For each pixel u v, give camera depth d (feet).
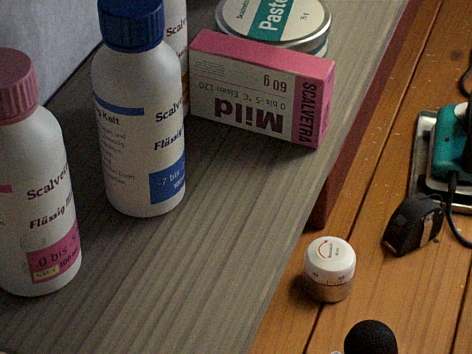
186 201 1.700
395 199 3.877
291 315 3.378
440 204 3.676
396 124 4.277
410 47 4.782
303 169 1.776
